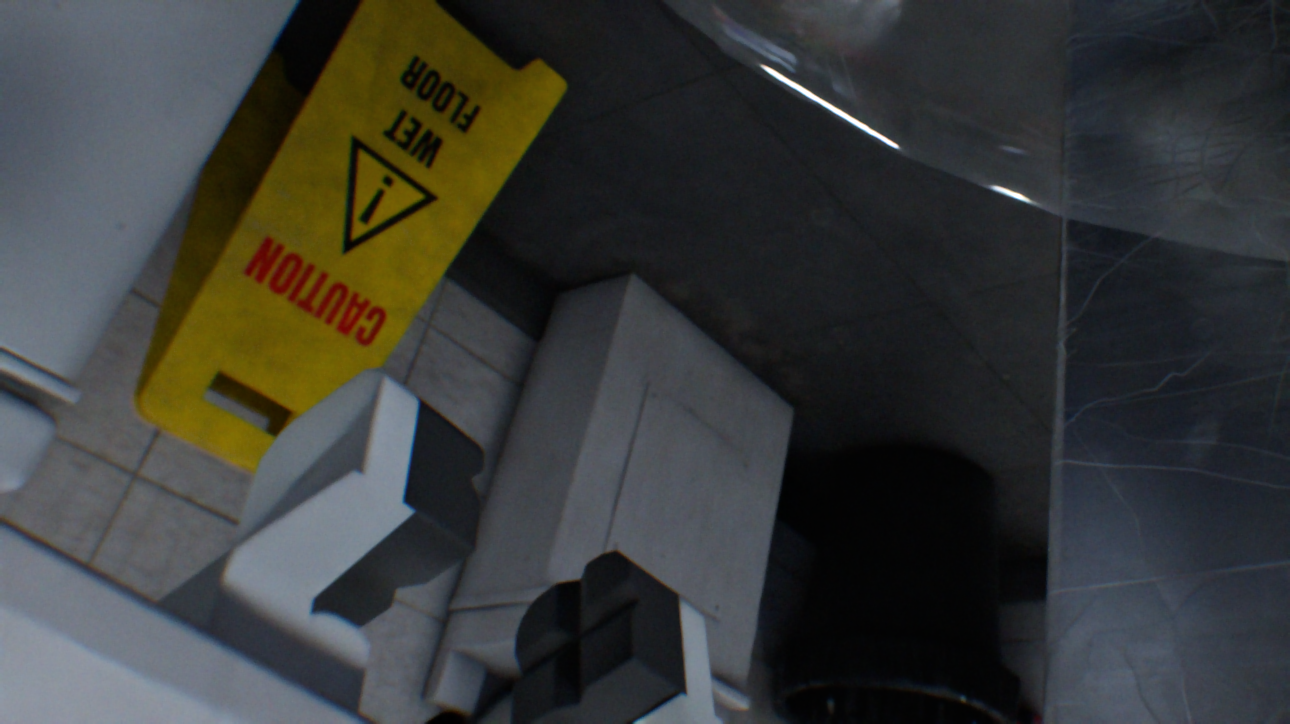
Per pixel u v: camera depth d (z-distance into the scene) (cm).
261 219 138.5
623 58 166.2
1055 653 22.8
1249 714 20.4
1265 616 21.2
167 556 150.1
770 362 227.1
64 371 82.2
